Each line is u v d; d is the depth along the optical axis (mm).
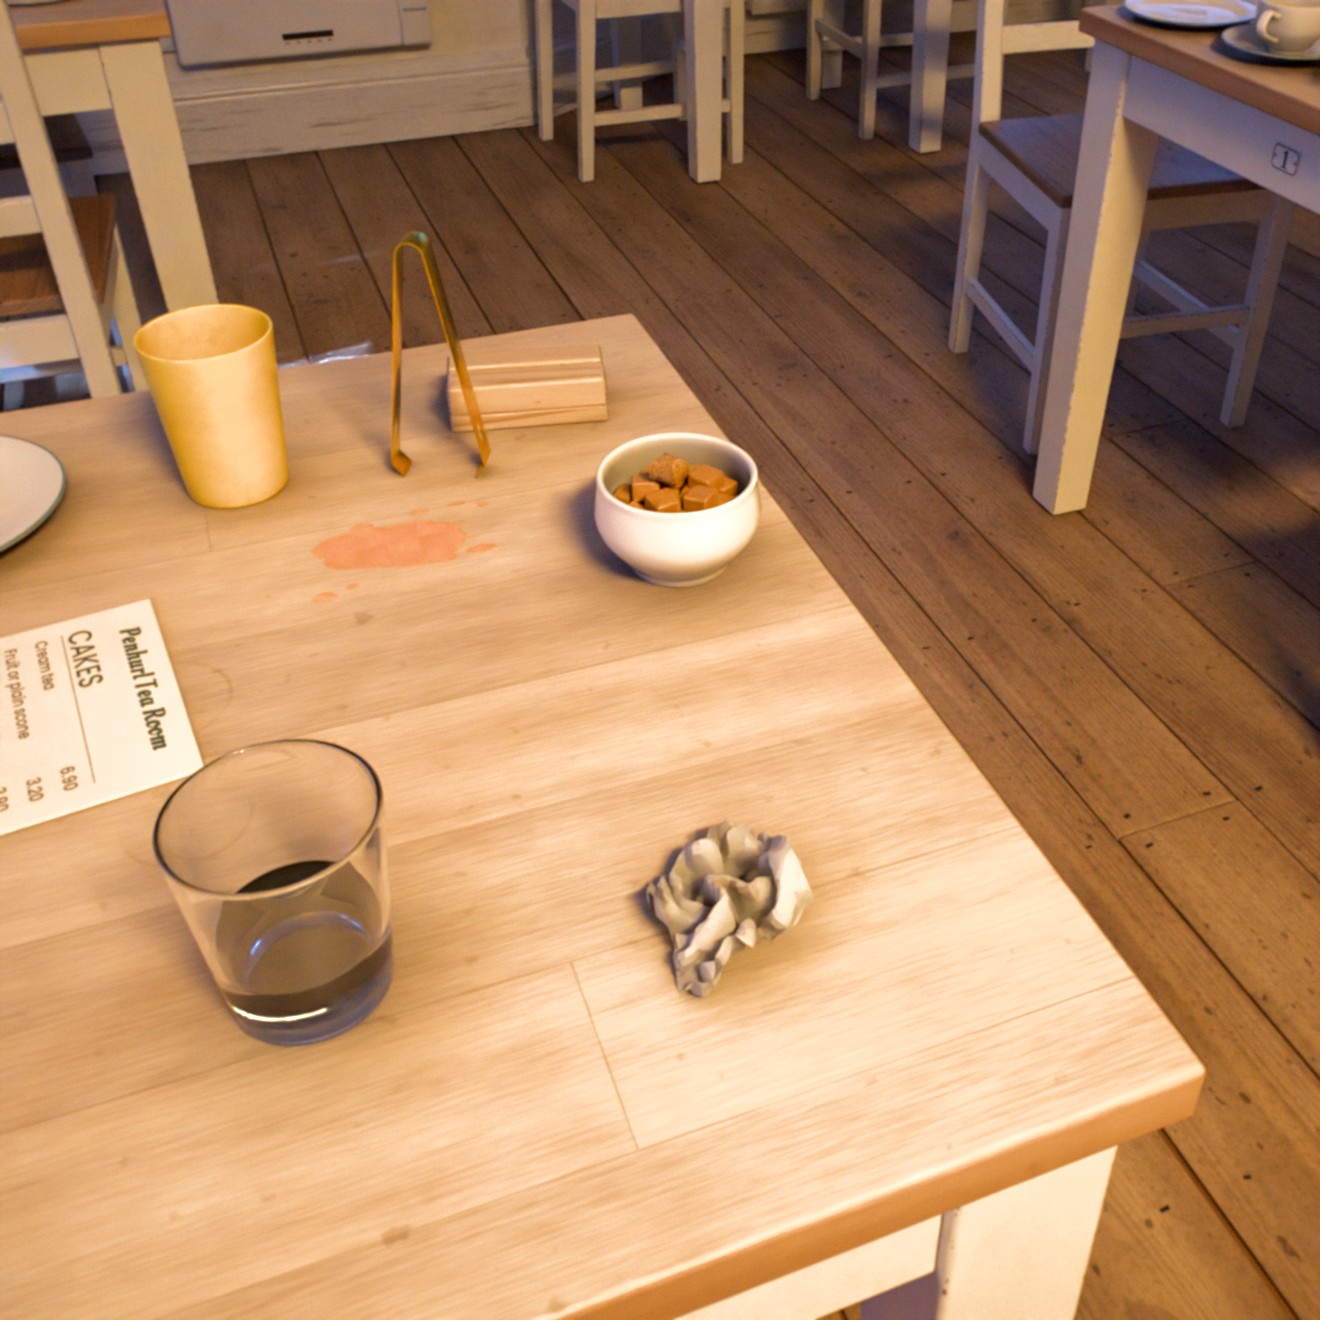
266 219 3218
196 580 763
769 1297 531
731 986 544
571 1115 497
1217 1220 1253
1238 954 1498
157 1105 499
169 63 3392
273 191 3366
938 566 2089
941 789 634
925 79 3502
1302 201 1567
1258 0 1608
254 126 3520
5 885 583
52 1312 439
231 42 3351
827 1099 503
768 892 551
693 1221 465
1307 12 1576
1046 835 1638
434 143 3663
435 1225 463
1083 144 1915
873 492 2259
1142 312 2837
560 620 736
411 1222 464
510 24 3648
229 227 3172
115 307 2121
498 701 682
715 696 686
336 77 3540
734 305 2847
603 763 646
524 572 771
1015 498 2248
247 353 774
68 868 591
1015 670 1889
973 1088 507
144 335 793
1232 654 1923
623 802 626
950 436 2412
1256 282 2295
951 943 562
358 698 683
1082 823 1655
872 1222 480
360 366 974
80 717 667
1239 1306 1190
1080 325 2013
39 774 635
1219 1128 1327
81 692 682
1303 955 1496
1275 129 1583
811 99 3992
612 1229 463
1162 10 1793
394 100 3616
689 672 701
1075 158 2231
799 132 3762
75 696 679
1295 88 1538
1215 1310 1186
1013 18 4675
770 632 729
